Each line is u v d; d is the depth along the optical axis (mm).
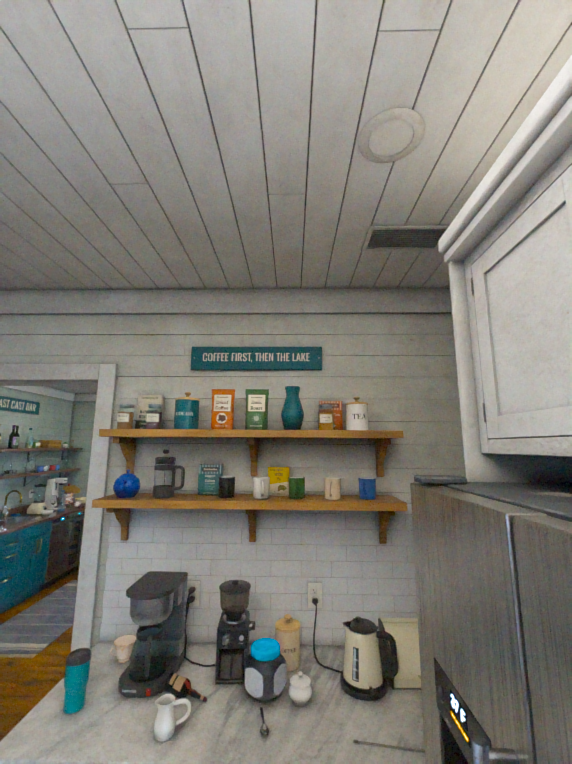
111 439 1872
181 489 1818
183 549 1758
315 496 1735
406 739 1135
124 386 1922
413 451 1825
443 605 766
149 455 1852
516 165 765
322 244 1546
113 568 1749
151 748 1095
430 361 1907
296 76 843
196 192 1232
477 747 515
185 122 965
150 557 1755
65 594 4372
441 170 1127
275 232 1461
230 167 1121
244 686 1380
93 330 1983
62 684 1385
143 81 857
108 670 1472
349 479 1808
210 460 1840
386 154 1063
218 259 1691
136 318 1990
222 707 1268
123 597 1725
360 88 871
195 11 718
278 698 1315
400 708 1269
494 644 572
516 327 858
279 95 889
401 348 1924
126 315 1995
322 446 1840
